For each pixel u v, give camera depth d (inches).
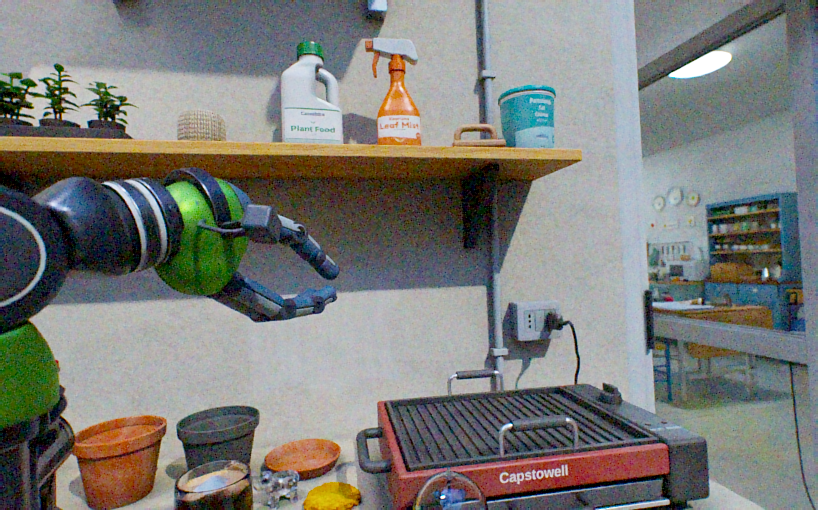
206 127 28.22
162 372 31.94
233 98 33.68
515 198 38.05
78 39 31.69
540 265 38.27
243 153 26.53
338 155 27.68
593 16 40.31
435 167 31.66
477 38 37.92
